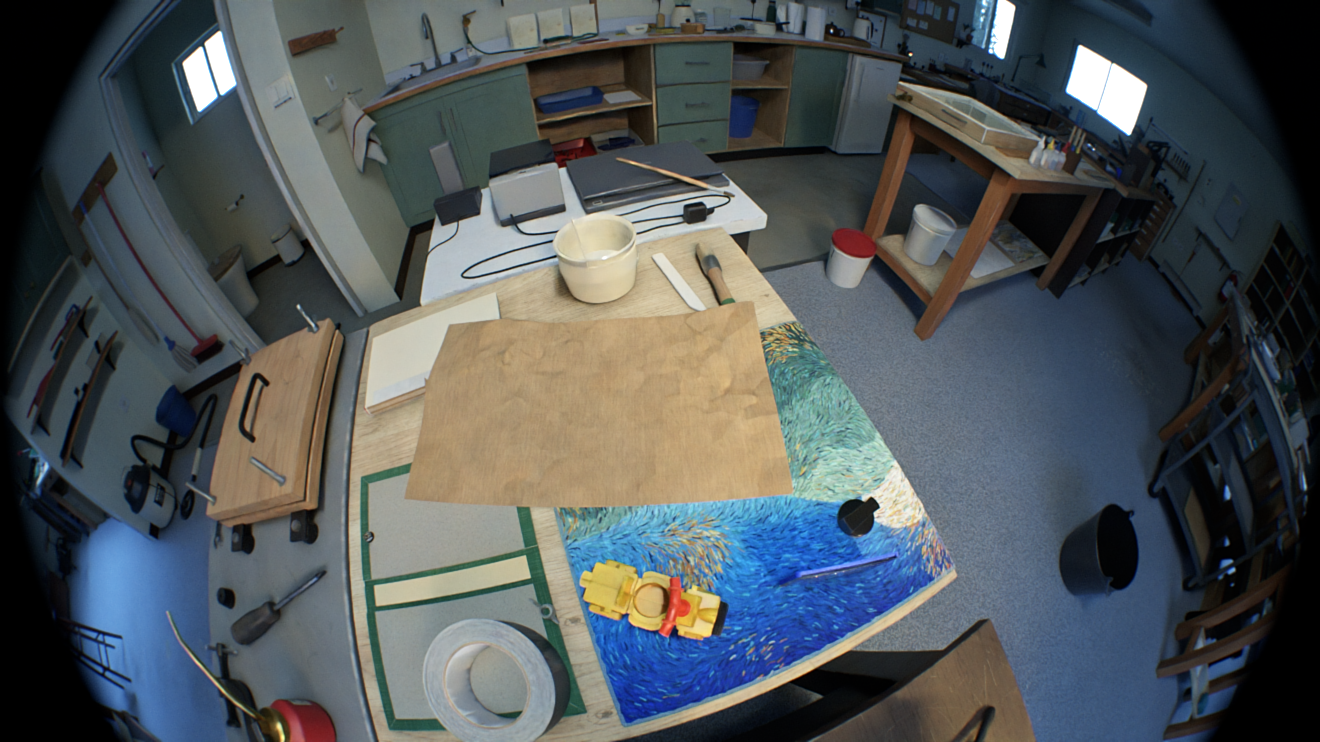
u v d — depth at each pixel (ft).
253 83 2.198
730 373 1.596
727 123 7.216
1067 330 5.058
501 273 2.048
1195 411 2.564
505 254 2.149
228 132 4.161
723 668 0.954
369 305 5.510
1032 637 2.408
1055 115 8.434
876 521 1.201
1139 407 3.902
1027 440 3.870
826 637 0.985
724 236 2.183
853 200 7.236
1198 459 2.438
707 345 1.683
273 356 1.453
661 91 6.307
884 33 7.715
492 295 1.853
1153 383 4.171
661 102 6.487
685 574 1.138
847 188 7.559
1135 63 4.037
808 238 6.338
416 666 0.903
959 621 2.746
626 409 1.506
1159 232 5.862
